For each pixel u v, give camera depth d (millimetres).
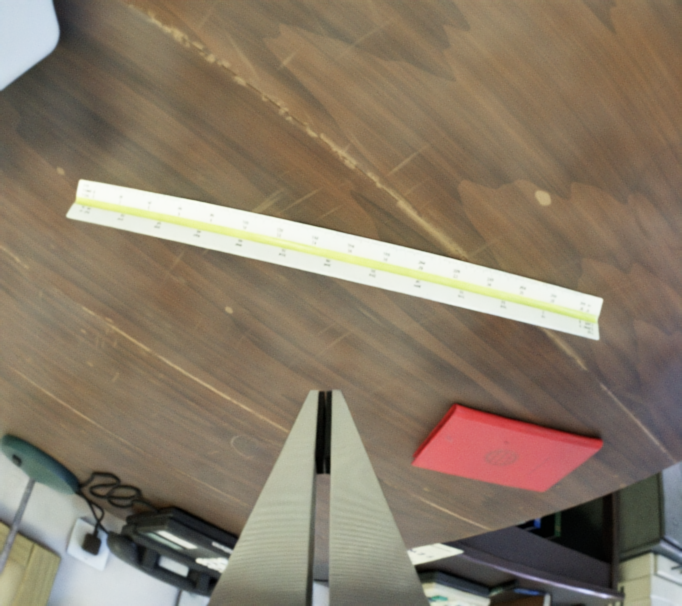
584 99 202
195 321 367
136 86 237
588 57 186
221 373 410
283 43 212
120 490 729
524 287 283
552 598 1009
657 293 270
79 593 767
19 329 437
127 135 260
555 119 213
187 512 721
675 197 223
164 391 452
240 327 362
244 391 423
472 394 371
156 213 288
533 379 347
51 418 582
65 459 695
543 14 178
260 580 92
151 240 316
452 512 539
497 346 329
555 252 267
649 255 253
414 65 210
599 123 208
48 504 825
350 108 231
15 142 272
